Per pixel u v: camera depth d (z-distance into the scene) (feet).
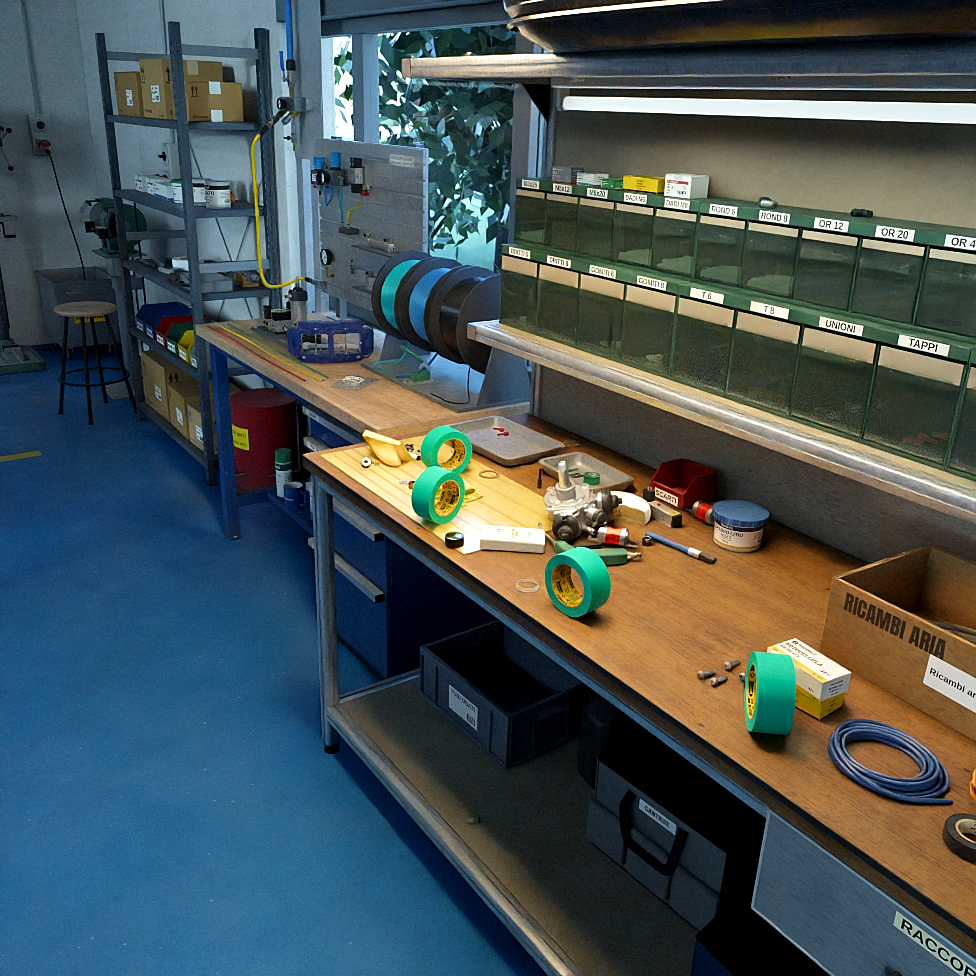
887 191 5.684
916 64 3.967
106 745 8.868
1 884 7.278
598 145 7.644
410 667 9.727
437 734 8.326
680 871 6.329
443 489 6.697
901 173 5.590
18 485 14.639
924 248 5.143
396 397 9.390
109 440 16.664
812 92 5.972
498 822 7.326
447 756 8.049
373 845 7.780
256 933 6.924
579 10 4.869
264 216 14.102
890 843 3.819
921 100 5.411
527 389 9.354
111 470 15.341
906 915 3.666
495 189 24.332
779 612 5.567
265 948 6.805
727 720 4.560
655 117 7.087
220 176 15.755
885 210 5.717
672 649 5.147
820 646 5.150
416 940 6.910
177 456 16.029
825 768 4.246
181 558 12.500
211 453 14.705
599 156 7.658
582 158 7.827
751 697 4.580
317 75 11.963
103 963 6.646
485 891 6.707
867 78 4.628
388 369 10.216
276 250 14.247
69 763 8.614
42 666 10.053
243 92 14.326
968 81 4.239
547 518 6.713
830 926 4.000
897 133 5.565
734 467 7.094
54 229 22.176
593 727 7.527
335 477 7.349
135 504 14.099
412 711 8.629
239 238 15.576
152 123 13.846
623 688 4.843
